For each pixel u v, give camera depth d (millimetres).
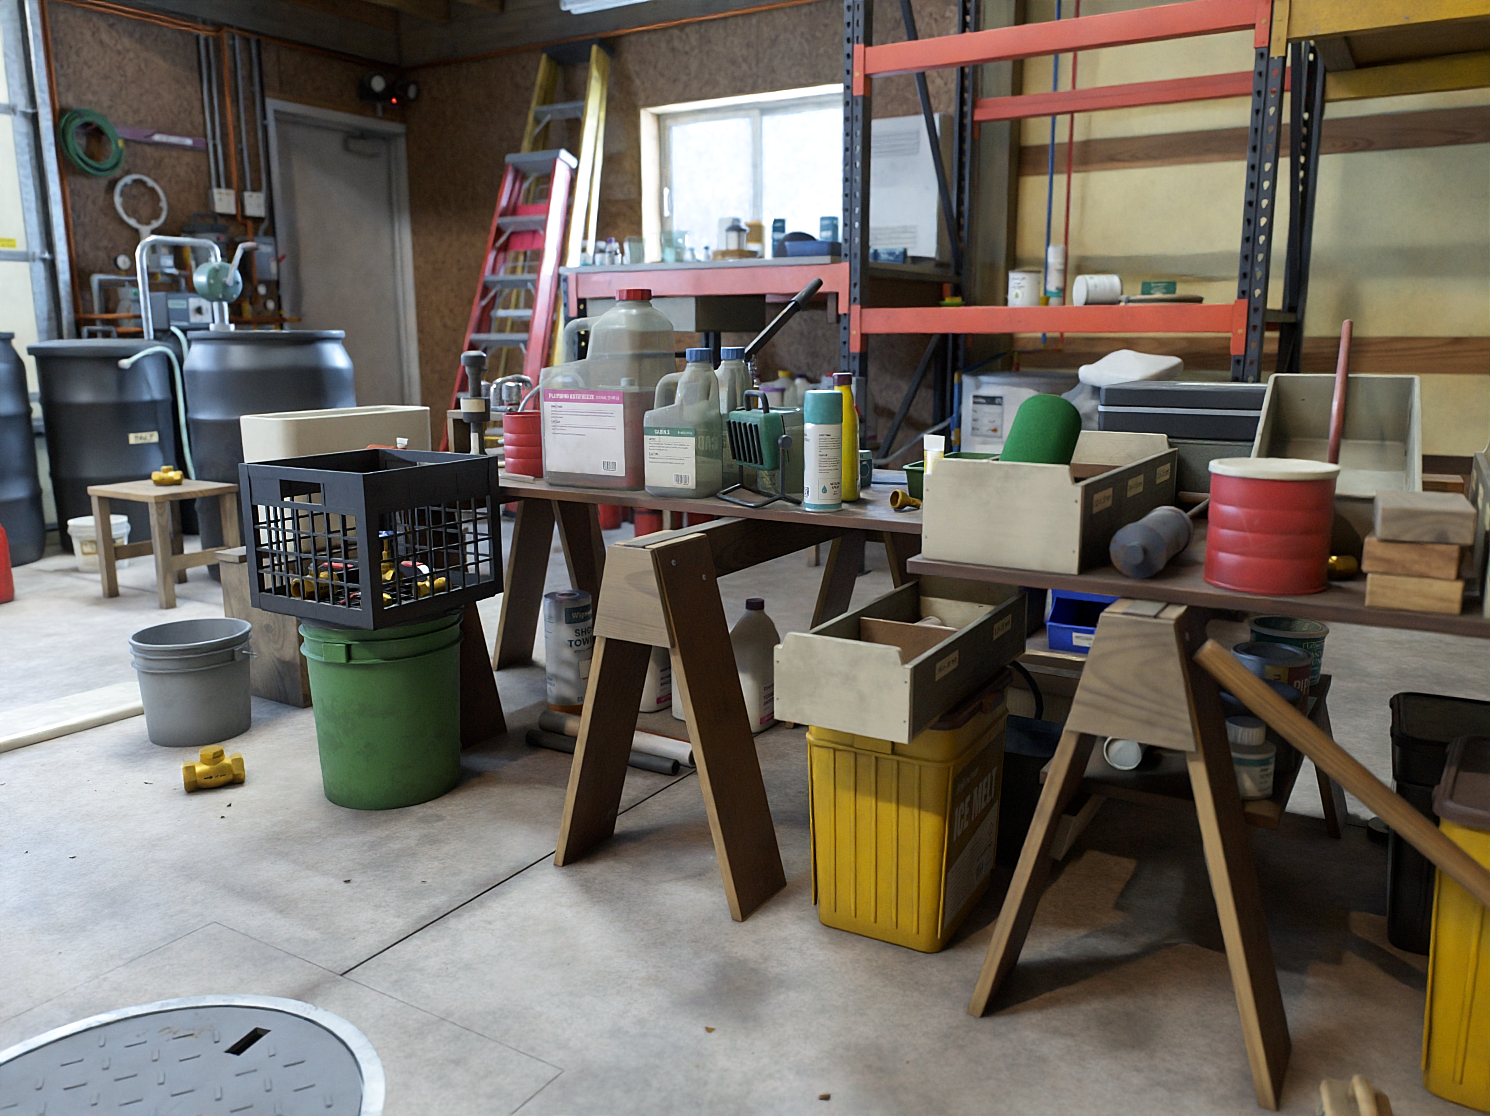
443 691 2192
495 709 2558
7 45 4848
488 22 6245
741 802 1795
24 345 5026
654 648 2682
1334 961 1636
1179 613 1309
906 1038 1461
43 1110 1333
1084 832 2059
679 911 1783
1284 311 4256
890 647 1470
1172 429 1863
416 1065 1411
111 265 5370
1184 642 1303
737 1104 1337
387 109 6632
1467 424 4371
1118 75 4807
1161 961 1638
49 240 5070
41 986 1583
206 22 5639
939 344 4741
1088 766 1571
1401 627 1229
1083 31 3495
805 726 2614
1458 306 4323
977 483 1467
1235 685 1281
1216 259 4731
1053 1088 1364
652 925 1741
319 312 6531
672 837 2043
